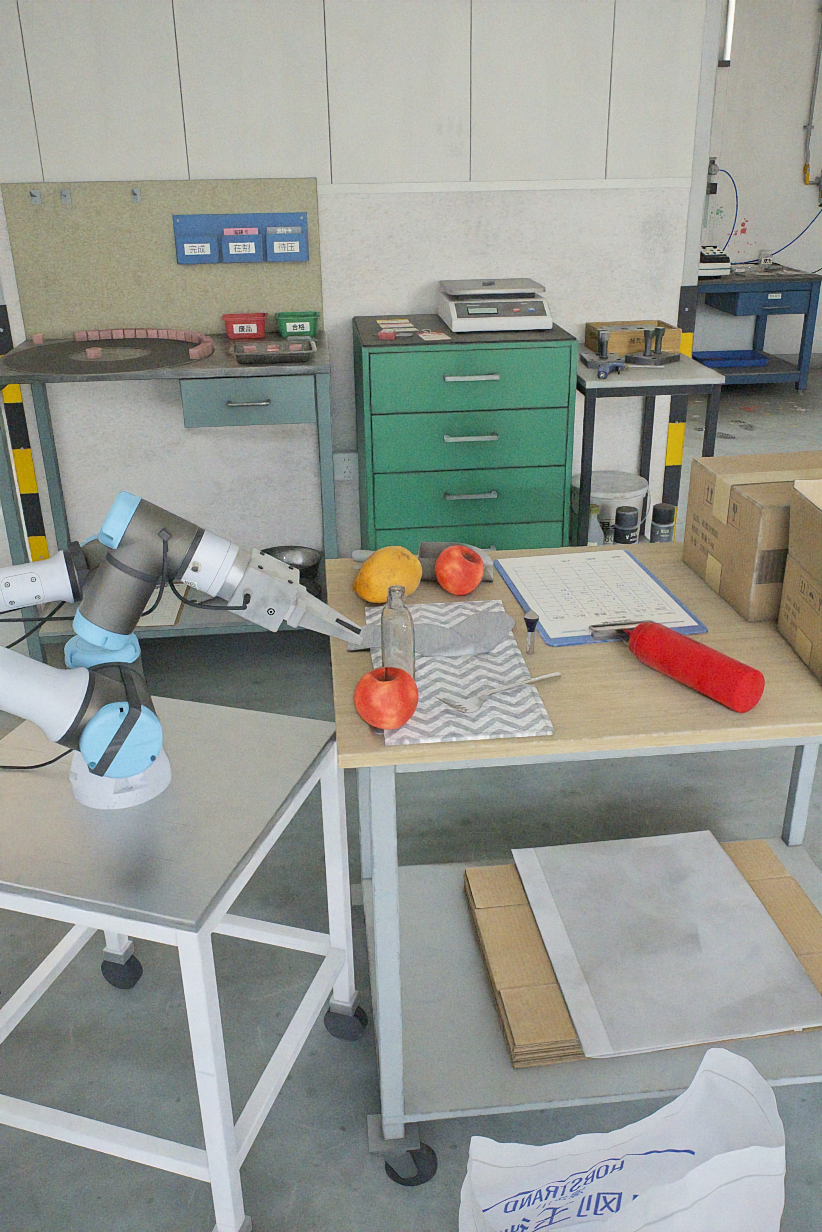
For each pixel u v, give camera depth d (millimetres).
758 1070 1486
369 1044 1729
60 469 3186
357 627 1203
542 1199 1199
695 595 1533
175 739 1470
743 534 1436
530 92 2892
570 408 2755
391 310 3094
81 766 1316
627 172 3004
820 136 6166
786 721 1198
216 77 2798
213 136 2856
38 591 1187
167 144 2852
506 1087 1465
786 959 1615
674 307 3177
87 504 3239
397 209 2981
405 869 1909
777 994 1549
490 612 1472
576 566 1633
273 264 2995
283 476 3267
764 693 1259
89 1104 1629
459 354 2668
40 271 2939
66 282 2958
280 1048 1467
